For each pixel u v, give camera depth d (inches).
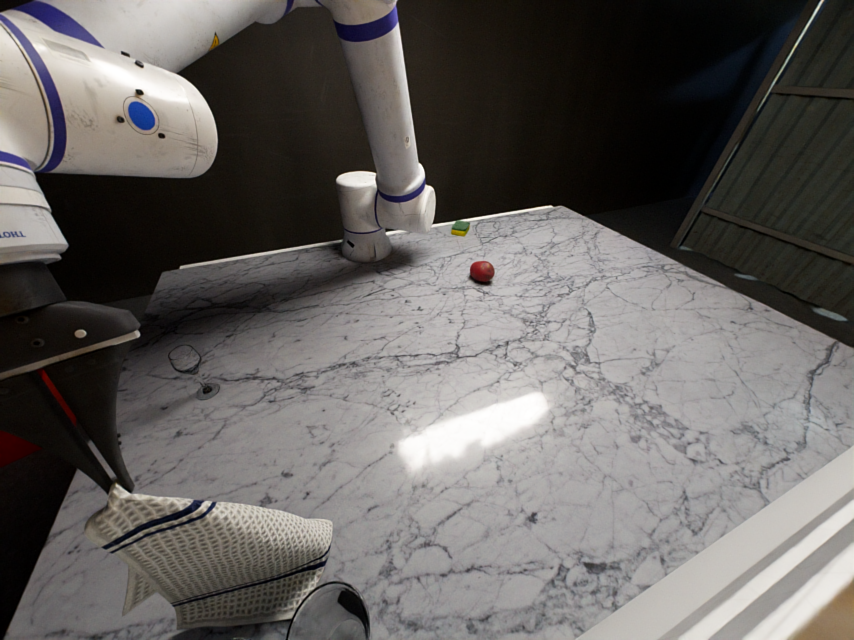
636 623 11.40
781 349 33.43
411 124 32.18
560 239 53.35
